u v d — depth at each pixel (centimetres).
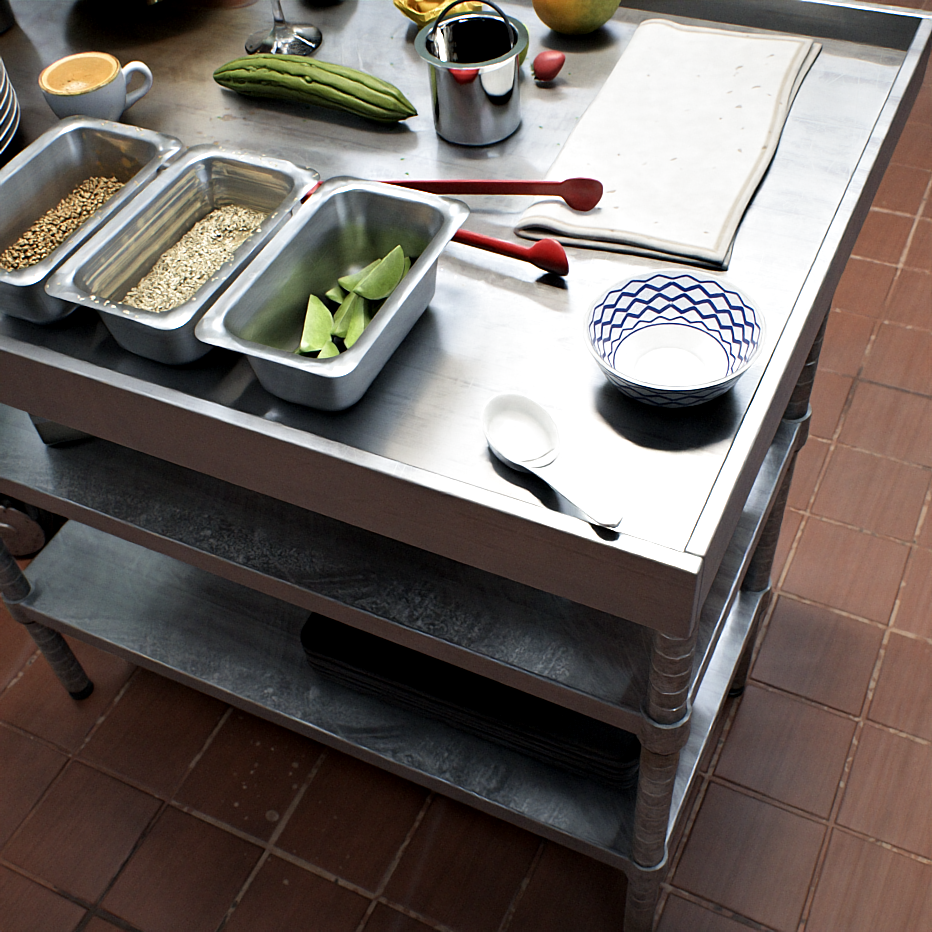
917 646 154.0
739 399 68.6
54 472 113.4
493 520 61.4
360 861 140.3
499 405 67.8
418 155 87.9
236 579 106.3
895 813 139.2
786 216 79.6
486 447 67.6
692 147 84.5
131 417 71.0
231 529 106.9
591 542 58.9
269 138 91.1
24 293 74.0
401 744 123.4
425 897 136.8
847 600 159.6
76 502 110.6
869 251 208.0
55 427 113.8
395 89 88.5
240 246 71.3
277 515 107.6
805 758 144.7
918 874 134.1
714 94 88.9
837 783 142.2
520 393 70.3
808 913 132.3
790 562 164.7
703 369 69.7
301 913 136.7
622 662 94.4
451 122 86.7
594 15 93.9
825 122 86.7
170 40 102.8
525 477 65.8
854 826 138.5
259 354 64.7
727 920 132.4
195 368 74.0
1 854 144.6
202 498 109.7
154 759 151.5
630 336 71.0
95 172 84.1
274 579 102.8
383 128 90.8
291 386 68.4
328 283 76.1
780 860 136.4
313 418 70.2
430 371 72.2
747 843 138.1
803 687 151.2
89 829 145.8
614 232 78.1
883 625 156.7
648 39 94.3
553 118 89.9
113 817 146.6
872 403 183.5
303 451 64.9
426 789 145.8
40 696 159.3
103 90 89.8
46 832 146.0
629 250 77.9
